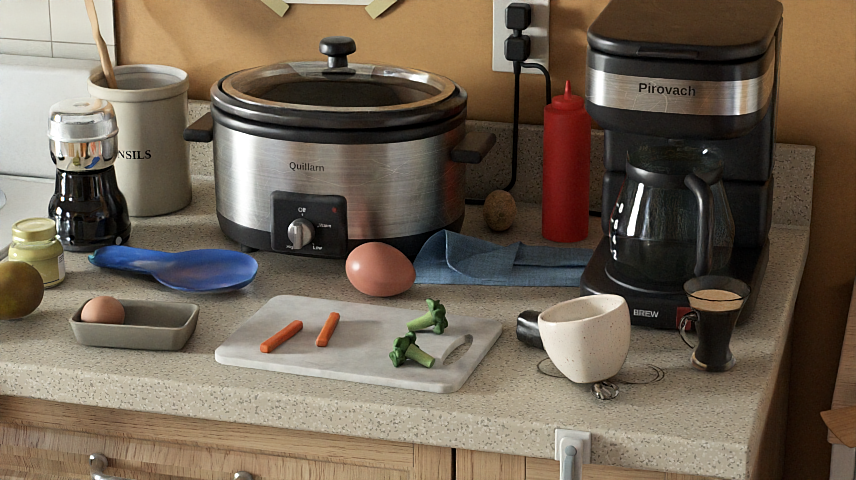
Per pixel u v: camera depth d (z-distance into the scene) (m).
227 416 1.947
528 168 2.439
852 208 2.371
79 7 2.538
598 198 2.429
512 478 1.928
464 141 2.264
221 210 2.301
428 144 2.212
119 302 2.054
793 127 2.357
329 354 1.994
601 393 1.920
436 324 2.042
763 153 2.145
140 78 2.471
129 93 2.357
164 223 2.394
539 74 2.417
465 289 2.187
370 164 2.194
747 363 1.993
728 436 1.834
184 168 2.431
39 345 2.039
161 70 2.466
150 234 2.357
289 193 2.215
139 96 2.359
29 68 2.515
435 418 1.888
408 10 2.434
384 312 2.100
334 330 2.053
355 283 2.149
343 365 1.968
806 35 2.316
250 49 2.506
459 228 2.305
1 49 2.587
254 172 2.232
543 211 2.334
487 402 1.906
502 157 2.443
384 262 2.133
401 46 2.452
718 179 2.064
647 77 1.982
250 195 2.245
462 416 1.881
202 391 1.945
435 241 2.253
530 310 2.037
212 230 2.371
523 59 2.382
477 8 2.410
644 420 1.867
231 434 1.995
